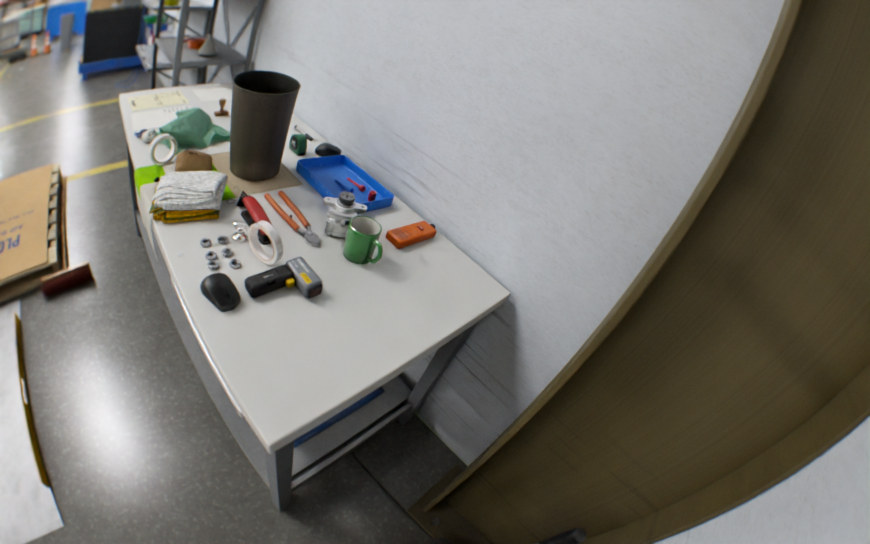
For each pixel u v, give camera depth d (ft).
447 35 3.017
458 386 4.406
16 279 3.423
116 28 9.134
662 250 1.594
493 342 3.830
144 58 6.462
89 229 5.001
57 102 7.482
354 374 2.181
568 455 2.760
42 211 4.192
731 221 1.558
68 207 5.053
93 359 3.585
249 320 2.162
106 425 3.115
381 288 2.841
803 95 1.050
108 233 5.173
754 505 1.379
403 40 3.346
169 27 9.379
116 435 3.111
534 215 3.093
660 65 2.006
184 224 2.520
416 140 3.671
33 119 6.319
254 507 3.371
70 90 8.357
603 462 2.543
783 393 1.498
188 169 2.996
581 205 2.787
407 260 3.222
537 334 3.439
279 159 3.348
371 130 4.047
